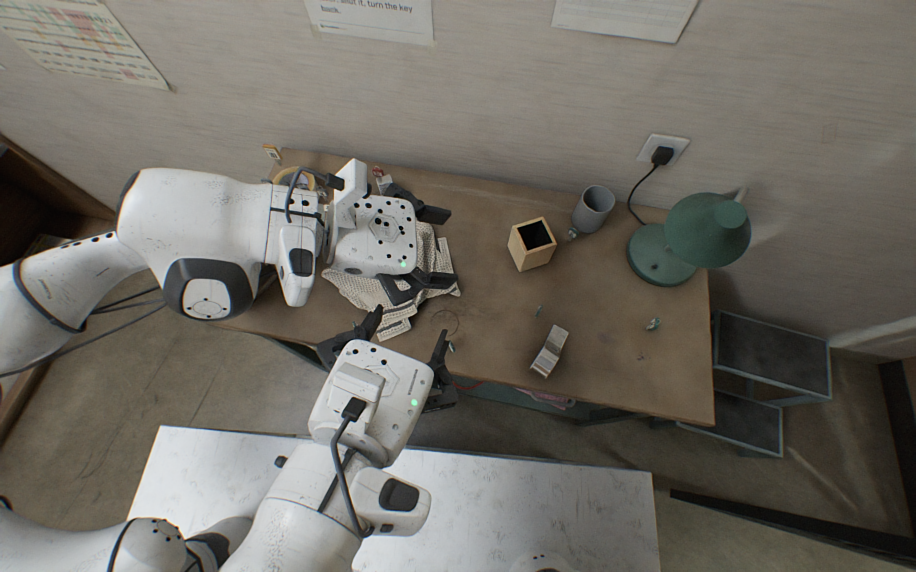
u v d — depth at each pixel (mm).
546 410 1511
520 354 919
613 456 1651
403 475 849
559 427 1697
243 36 862
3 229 1849
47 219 2021
